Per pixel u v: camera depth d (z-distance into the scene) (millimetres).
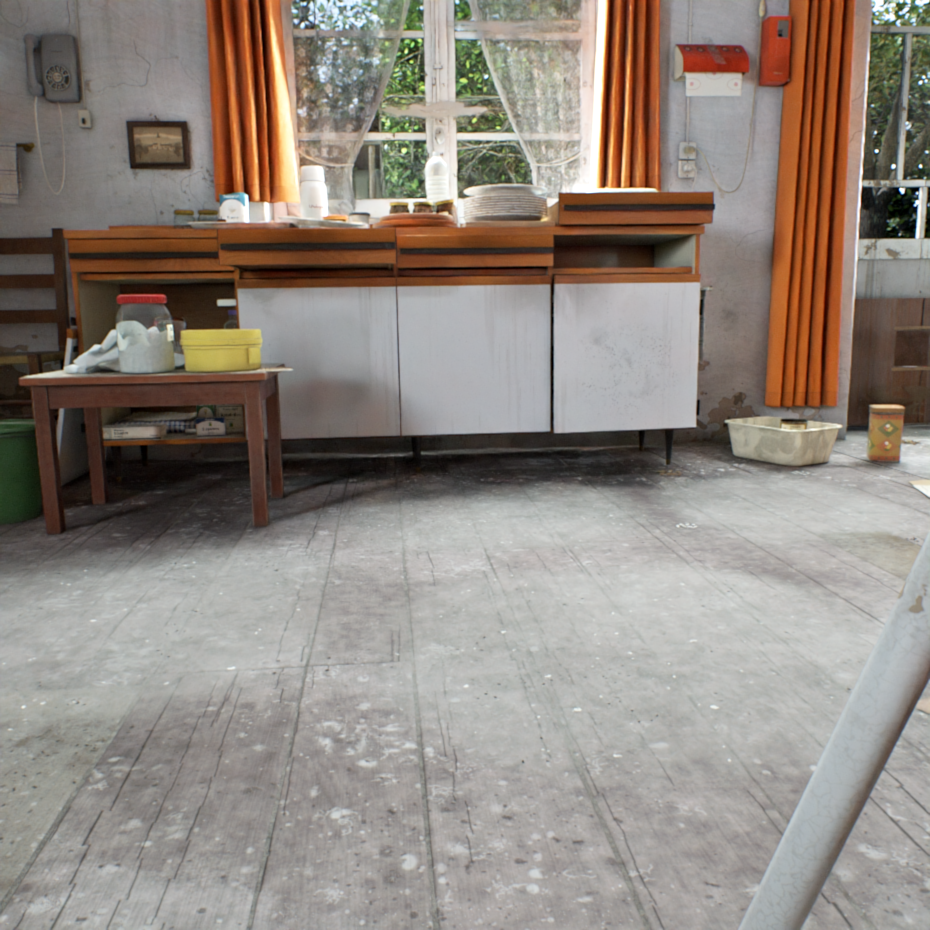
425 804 997
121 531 2309
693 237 2997
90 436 2606
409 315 2910
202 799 1013
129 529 2330
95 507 2606
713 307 3543
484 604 1675
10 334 3300
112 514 2513
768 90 3414
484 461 3312
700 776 1044
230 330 2234
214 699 1279
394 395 2951
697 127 3412
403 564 1963
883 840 912
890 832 926
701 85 3291
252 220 3312
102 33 3152
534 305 2944
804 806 409
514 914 809
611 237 3059
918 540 2084
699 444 3616
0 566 1990
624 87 3358
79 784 1052
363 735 1160
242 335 2255
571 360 2944
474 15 3487
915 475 2924
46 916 817
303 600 1716
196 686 1325
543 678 1332
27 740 1162
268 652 1453
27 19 3119
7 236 3239
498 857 895
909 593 369
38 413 2222
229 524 2367
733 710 1215
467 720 1197
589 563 1939
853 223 3540
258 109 3227
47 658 1444
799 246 3425
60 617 1644
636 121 3341
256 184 3229
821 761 406
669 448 3157
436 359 2944
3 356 2845
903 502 2499
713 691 1277
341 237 2556
